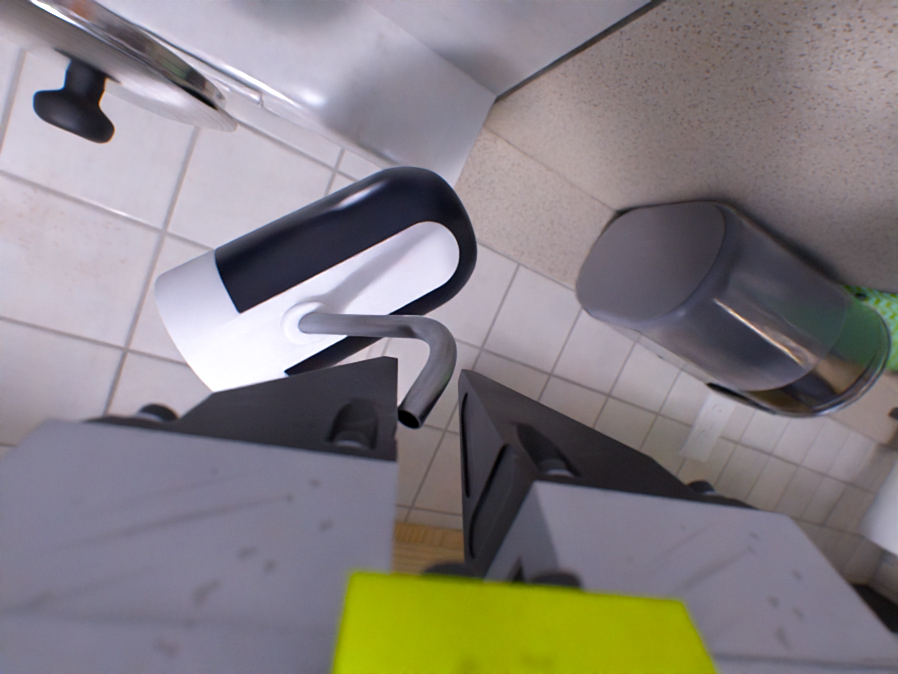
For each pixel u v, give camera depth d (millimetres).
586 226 462
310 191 372
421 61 303
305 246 161
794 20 168
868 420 809
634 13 204
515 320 485
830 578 54
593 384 556
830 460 837
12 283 318
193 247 353
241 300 156
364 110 306
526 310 486
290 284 159
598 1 199
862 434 855
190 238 350
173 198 339
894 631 844
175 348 369
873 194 254
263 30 271
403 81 305
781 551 56
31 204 309
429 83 310
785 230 347
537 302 489
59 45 124
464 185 401
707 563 51
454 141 333
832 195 273
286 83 286
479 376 116
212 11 260
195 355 154
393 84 304
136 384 366
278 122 349
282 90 287
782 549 56
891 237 292
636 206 431
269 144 351
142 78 133
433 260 172
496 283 463
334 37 283
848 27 162
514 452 68
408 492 500
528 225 437
